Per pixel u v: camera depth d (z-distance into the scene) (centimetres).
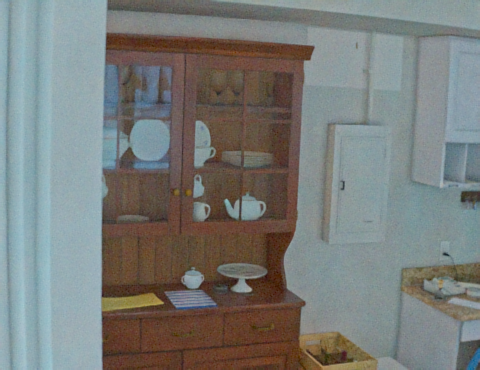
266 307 334.3
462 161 384.7
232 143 363.5
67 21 104.9
